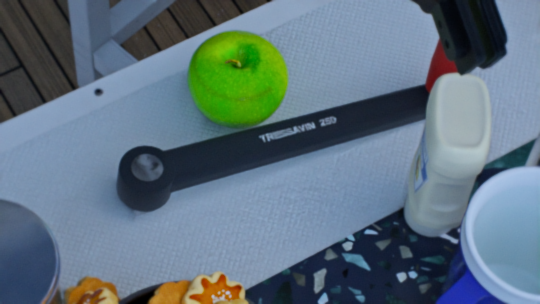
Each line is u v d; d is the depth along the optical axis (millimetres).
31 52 2147
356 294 1027
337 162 1088
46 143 1082
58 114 1098
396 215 1063
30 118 1094
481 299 912
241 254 1042
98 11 1840
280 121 1063
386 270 1039
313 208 1066
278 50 1073
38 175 1067
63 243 1038
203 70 1047
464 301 897
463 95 949
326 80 1127
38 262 909
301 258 1043
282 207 1065
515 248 1005
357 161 1090
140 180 1007
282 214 1061
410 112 1089
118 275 1027
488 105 945
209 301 949
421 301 1027
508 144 1106
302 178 1079
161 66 1127
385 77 1132
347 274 1035
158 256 1037
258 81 1043
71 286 982
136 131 1092
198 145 1037
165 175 1014
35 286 905
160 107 1105
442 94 948
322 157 1090
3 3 2192
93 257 1034
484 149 929
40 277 907
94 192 1062
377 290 1030
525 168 925
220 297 953
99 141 1086
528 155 1098
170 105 1107
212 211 1059
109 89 1113
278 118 1106
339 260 1041
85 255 1034
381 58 1142
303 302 1021
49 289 906
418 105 1092
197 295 949
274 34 1148
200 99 1055
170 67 1127
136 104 1105
